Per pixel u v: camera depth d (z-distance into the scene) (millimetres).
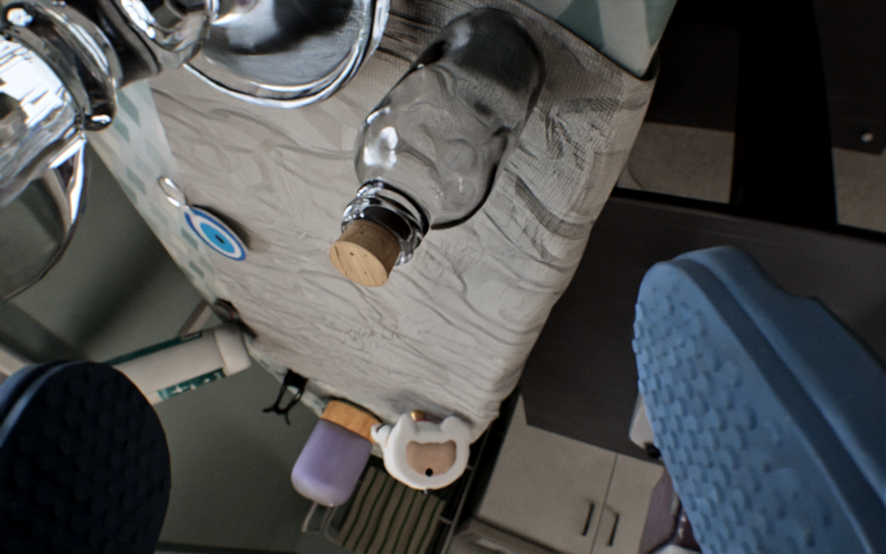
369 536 2045
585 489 1706
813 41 668
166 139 310
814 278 291
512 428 1805
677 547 313
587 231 232
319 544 2109
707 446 62
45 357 536
